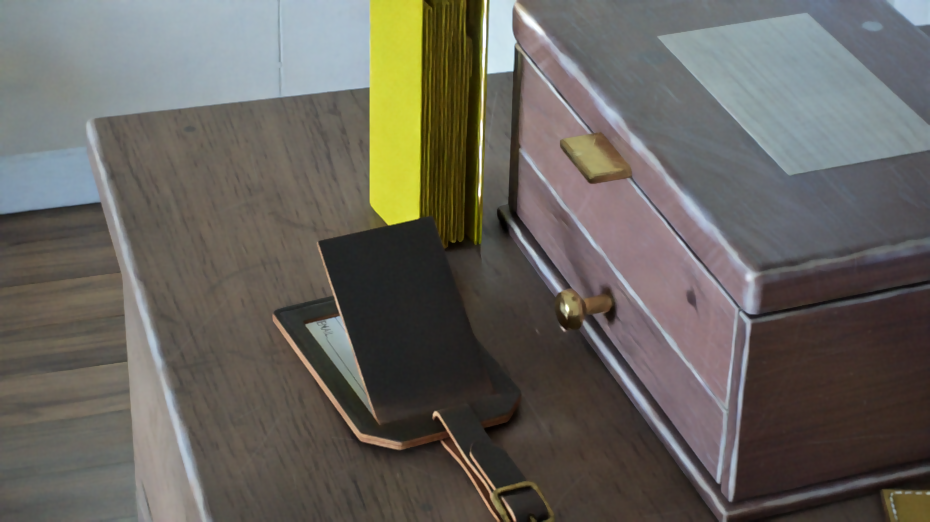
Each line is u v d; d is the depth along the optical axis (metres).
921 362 0.895
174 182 1.104
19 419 2.314
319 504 0.905
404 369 0.953
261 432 0.943
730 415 0.881
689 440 0.923
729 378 0.877
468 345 0.964
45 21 2.533
